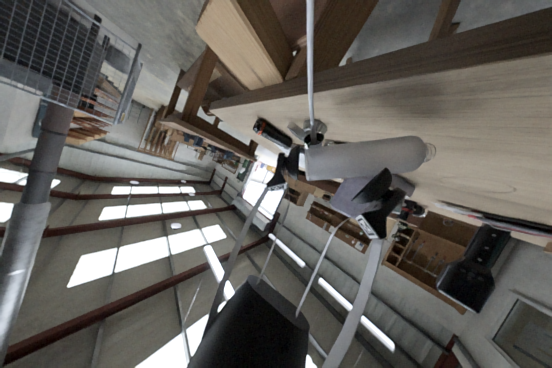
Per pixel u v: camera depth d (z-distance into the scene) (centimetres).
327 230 432.6
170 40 114.8
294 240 522.3
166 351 234.7
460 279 30.6
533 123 8.6
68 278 292.4
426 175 21.3
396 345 296.6
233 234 576.1
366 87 10.9
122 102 143.8
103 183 703.1
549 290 171.1
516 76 6.9
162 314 278.7
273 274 451.2
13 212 135.6
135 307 277.5
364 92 11.5
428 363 270.8
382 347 315.2
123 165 743.1
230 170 936.8
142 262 369.7
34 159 134.4
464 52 7.5
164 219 544.0
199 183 1075.3
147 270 352.8
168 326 264.3
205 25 14.5
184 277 344.2
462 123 10.5
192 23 89.0
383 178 9.1
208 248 264.8
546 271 181.3
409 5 45.7
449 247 273.3
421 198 34.7
